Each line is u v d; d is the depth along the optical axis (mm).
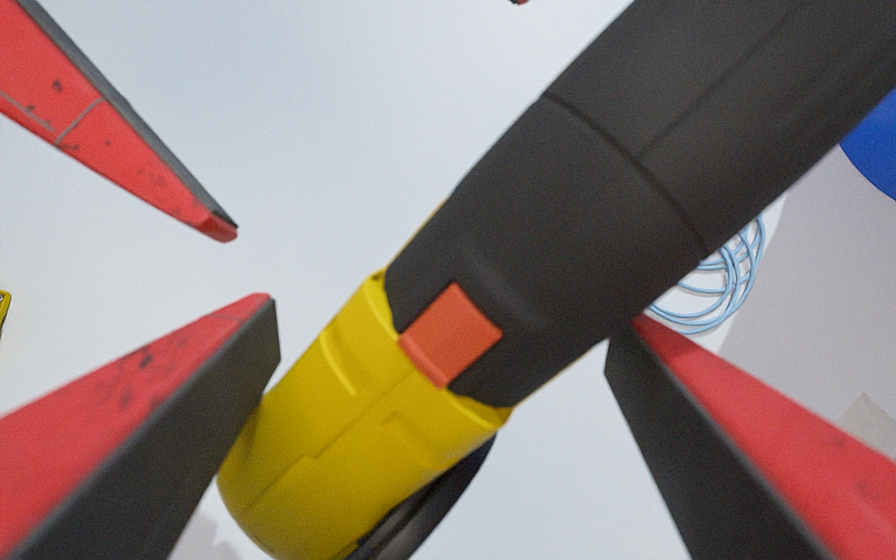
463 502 338
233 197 388
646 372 85
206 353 77
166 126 402
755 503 55
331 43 418
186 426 68
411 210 385
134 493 57
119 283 373
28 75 89
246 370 89
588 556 331
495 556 331
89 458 53
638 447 87
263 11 425
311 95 407
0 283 374
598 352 360
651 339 88
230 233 103
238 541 334
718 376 75
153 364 71
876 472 55
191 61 415
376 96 407
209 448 75
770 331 363
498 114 402
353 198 387
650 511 337
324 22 422
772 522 52
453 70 412
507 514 337
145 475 59
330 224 383
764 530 53
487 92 407
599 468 343
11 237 382
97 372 69
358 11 425
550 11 424
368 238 380
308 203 387
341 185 390
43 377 358
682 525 70
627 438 347
